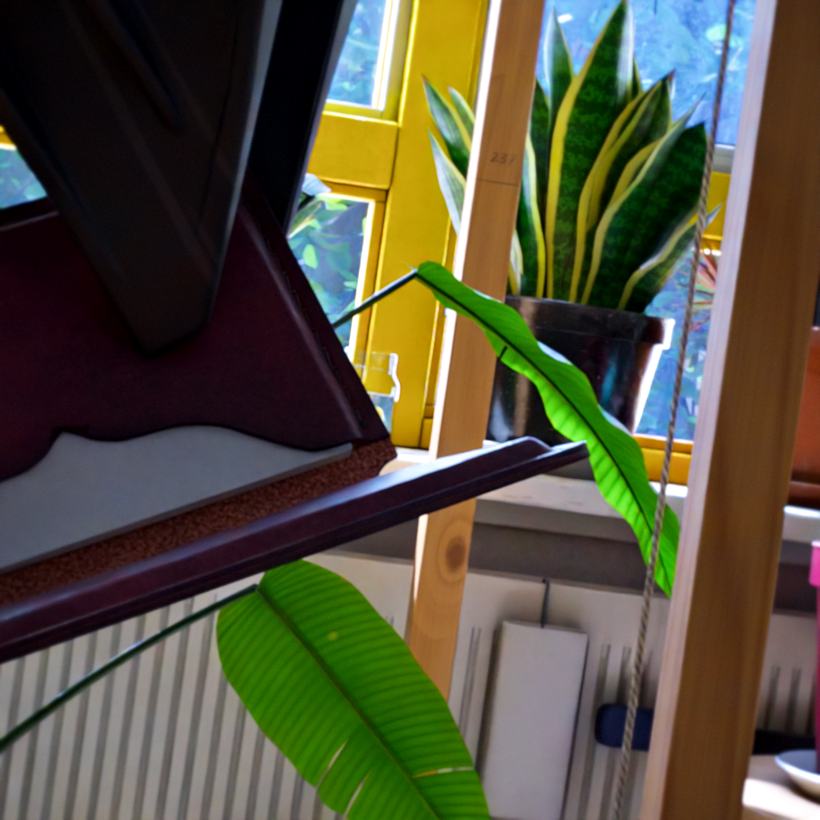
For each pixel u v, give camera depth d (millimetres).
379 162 2617
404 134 2617
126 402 393
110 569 380
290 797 2448
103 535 382
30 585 378
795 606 2637
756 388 1271
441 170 2471
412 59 2616
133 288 395
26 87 394
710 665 1273
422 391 2628
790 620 2508
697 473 1293
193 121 389
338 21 424
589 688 2480
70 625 303
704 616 1272
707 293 2627
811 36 1268
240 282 409
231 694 2438
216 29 387
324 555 2450
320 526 320
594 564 2609
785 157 1269
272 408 397
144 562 343
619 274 2469
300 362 402
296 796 2454
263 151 427
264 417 396
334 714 1615
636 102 2471
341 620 1604
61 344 397
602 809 2491
